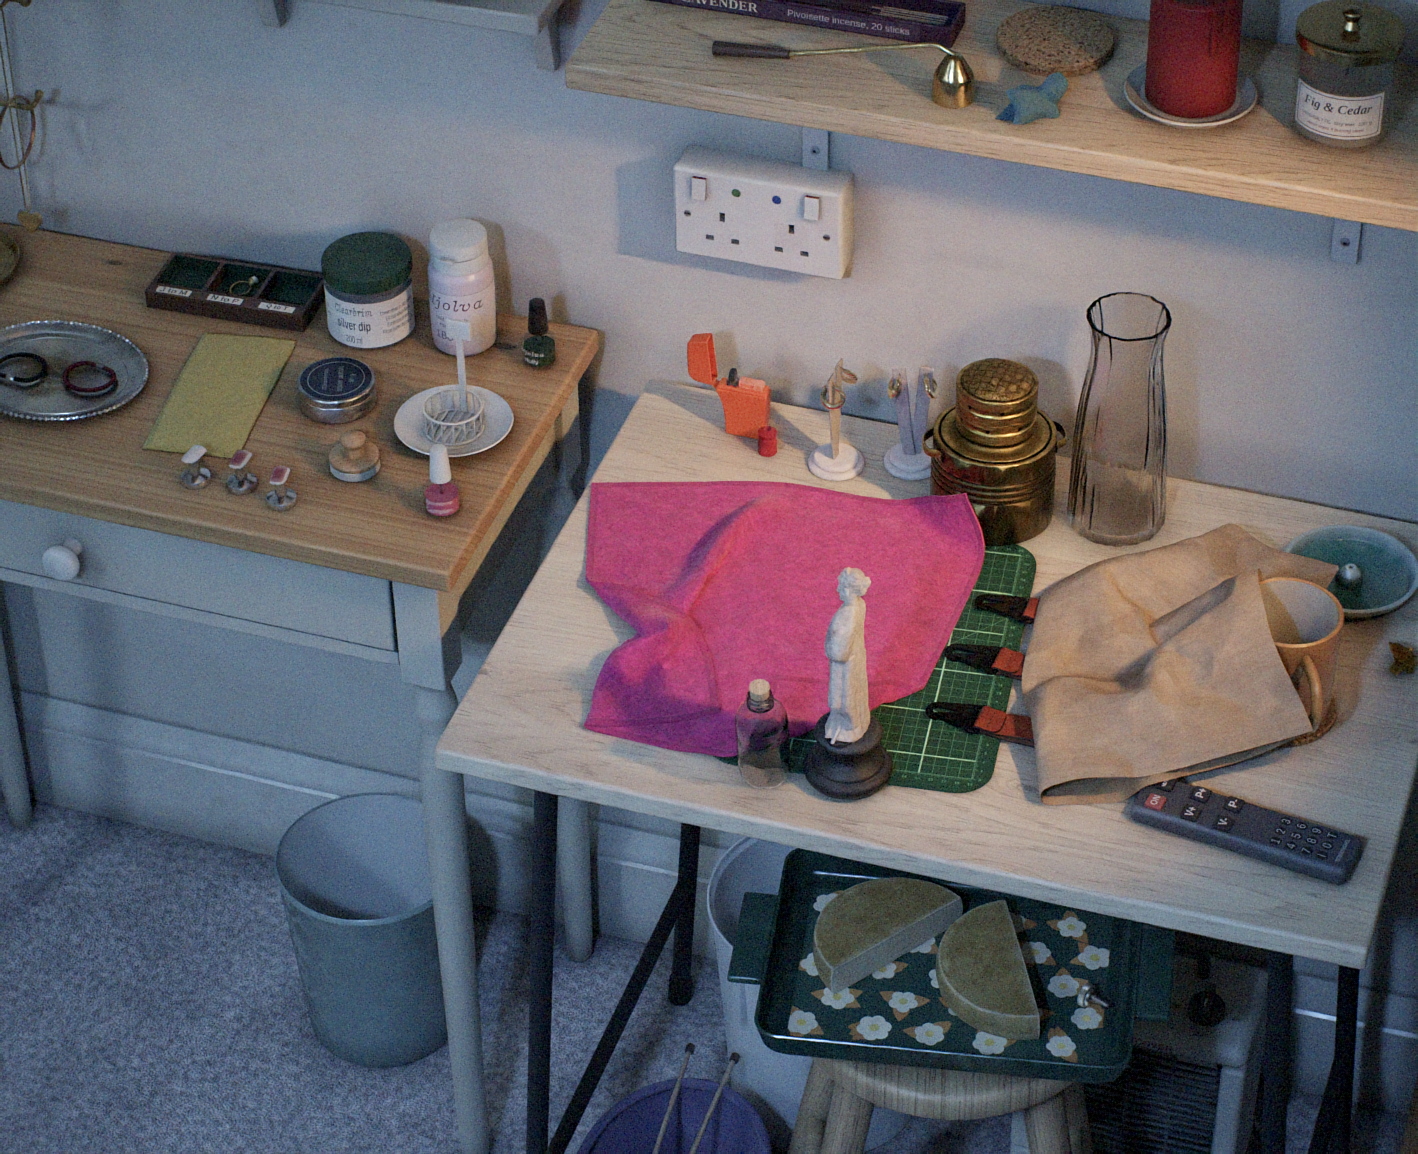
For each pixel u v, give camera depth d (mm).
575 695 2727
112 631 3522
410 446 2905
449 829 3008
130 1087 3379
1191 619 2711
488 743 2686
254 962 3509
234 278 3113
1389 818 2607
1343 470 2914
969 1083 2772
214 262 3113
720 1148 3233
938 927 2886
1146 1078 3137
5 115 3145
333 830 3393
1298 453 2919
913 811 2621
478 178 3018
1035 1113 2823
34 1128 3339
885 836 2601
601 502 2909
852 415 3047
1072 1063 2746
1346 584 2802
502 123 2973
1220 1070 3104
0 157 3034
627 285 3038
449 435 2927
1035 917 2906
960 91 2602
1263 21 2677
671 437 2980
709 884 3218
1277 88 2629
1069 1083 2796
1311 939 2513
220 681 3516
